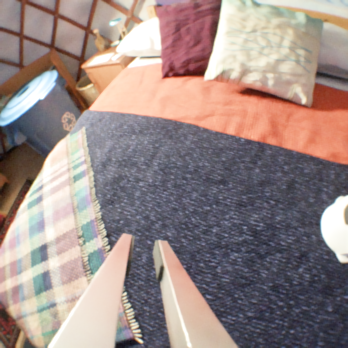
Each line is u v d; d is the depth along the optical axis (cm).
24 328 40.9
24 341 87.2
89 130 77.0
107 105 85.5
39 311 42.4
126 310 41.2
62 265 48.7
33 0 91.4
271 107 65.2
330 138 54.8
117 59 110.9
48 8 102.0
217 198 51.5
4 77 133.2
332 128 56.4
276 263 40.3
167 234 49.3
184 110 71.7
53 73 110.2
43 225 57.0
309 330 30.8
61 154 71.9
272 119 62.7
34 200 63.4
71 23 116.6
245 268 41.4
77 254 49.4
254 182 51.5
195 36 68.7
